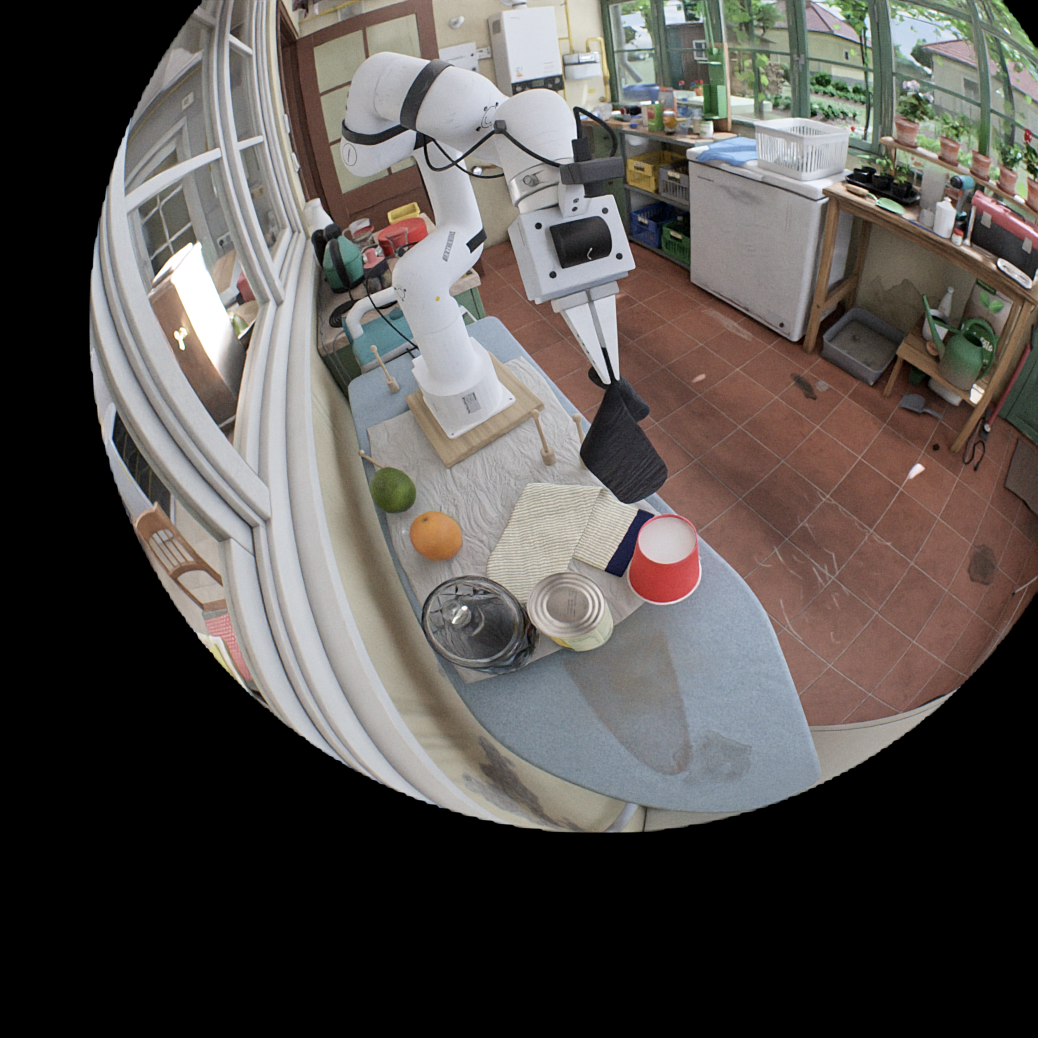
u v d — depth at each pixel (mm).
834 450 1484
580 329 376
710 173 2010
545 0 2523
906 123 1291
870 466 1377
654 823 177
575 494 532
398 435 657
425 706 294
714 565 439
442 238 559
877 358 1807
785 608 1006
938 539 998
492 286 2815
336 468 623
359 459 819
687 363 2025
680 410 1791
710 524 1332
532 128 335
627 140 2760
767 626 355
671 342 2164
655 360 2071
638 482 488
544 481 572
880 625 822
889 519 1159
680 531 387
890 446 1425
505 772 254
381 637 358
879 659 706
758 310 2130
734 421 1702
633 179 2764
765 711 255
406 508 507
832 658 791
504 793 181
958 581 798
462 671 331
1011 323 1173
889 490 1260
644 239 2955
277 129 987
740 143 2124
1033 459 1003
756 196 1825
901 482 1270
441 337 570
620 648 362
